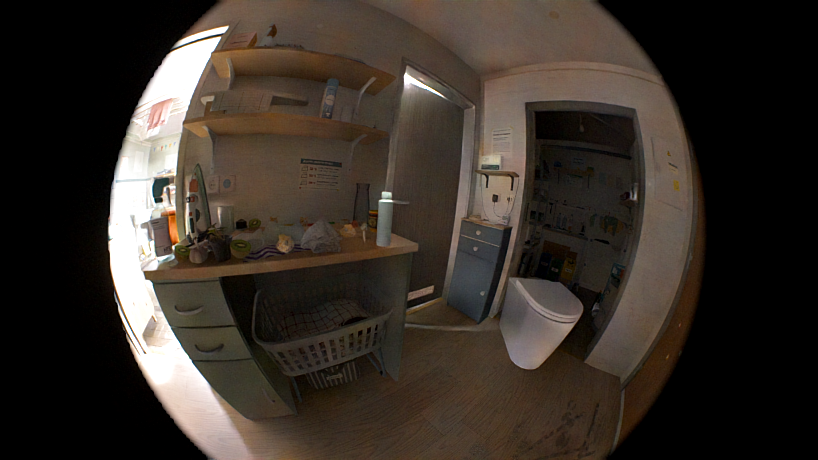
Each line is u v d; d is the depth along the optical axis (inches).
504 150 50.89
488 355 40.60
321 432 16.18
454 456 13.63
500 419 20.33
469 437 17.55
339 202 33.69
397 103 34.81
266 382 13.98
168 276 5.42
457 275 61.30
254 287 24.04
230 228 19.78
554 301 31.64
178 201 12.11
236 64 9.78
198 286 8.62
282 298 27.43
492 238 49.90
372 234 27.30
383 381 32.14
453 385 31.61
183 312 6.30
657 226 12.60
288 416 16.84
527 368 32.79
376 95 31.65
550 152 91.18
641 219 18.02
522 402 23.14
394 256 28.19
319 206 31.33
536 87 35.69
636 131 14.49
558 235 94.13
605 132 45.11
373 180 37.15
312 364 19.47
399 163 46.92
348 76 23.24
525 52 28.80
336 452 12.76
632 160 38.89
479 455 12.82
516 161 48.33
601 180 64.32
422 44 33.02
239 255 11.65
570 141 77.03
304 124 20.37
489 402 25.50
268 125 18.02
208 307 9.39
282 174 25.43
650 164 11.94
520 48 27.98
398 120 36.72
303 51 14.05
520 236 54.34
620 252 56.06
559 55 21.97
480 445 15.13
